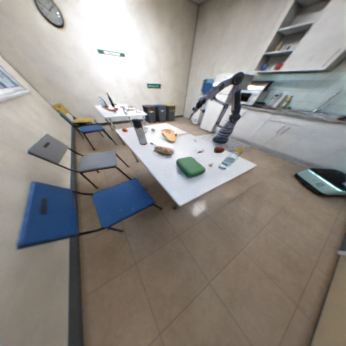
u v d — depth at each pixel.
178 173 0.621
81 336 0.529
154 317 0.586
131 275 0.710
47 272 0.562
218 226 0.981
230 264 0.774
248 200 1.221
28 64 1.733
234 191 1.318
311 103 1.626
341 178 1.255
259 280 0.715
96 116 2.814
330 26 1.120
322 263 0.799
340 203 1.238
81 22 1.647
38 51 1.680
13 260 0.481
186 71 2.925
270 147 1.995
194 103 3.426
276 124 1.748
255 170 1.672
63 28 1.620
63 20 1.554
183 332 0.554
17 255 0.502
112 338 0.534
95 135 2.496
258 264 0.780
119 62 2.189
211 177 0.605
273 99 1.932
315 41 1.224
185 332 0.555
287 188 1.394
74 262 0.716
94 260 0.762
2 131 0.832
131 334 0.544
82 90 2.280
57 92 2.136
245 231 0.956
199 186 0.548
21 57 1.656
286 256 0.824
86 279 0.688
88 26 1.702
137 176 1.462
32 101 1.599
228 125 1.004
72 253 0.741
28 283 0.480
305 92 1.616
